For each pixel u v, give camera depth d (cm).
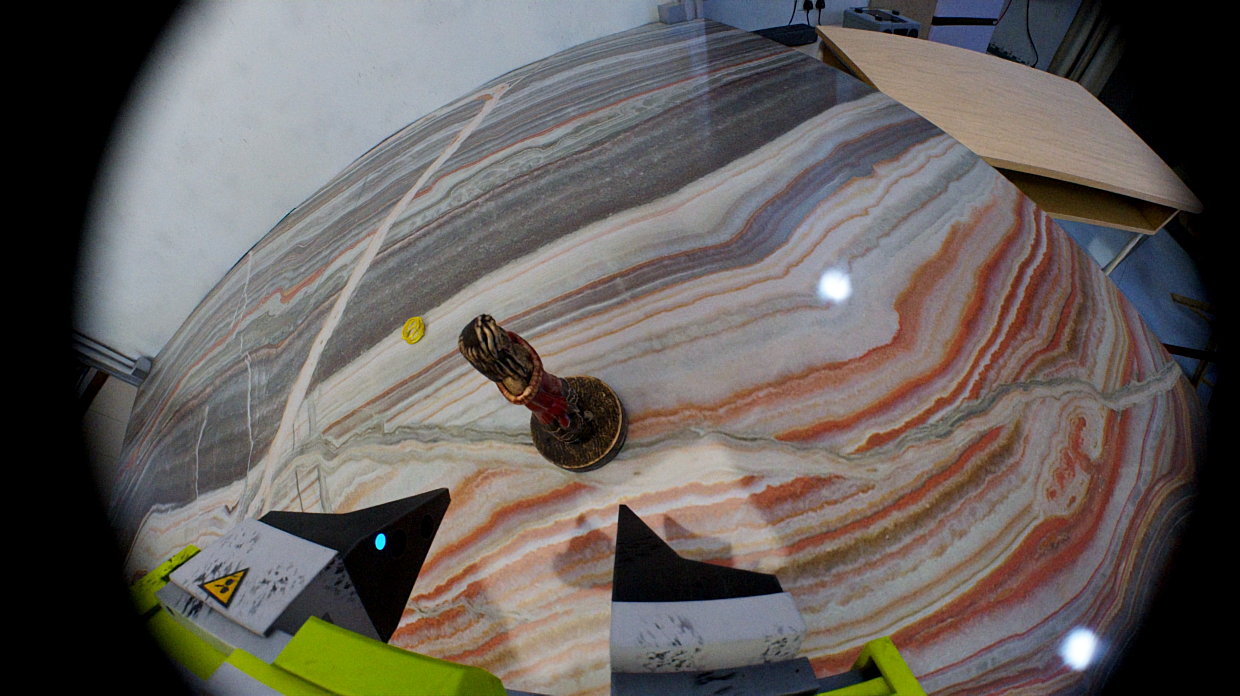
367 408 24.5
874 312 22.0
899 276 22.9
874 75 47.1
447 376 24.6
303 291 34.1
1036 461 15.2
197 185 32.3
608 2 49.6
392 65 41.6
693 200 28.9
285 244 42.1
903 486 16.9
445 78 48.0
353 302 30.7
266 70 29.2
